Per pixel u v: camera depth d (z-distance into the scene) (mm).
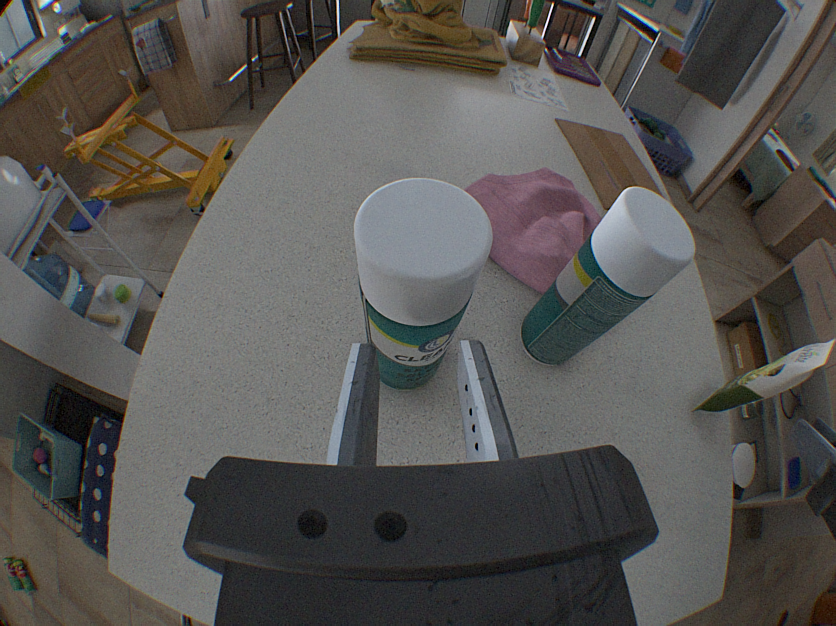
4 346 535
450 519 55
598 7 1069
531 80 602
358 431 87
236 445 256
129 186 1240
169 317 298
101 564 601
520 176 432
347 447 81
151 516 210
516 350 322
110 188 1231
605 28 1799
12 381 569
